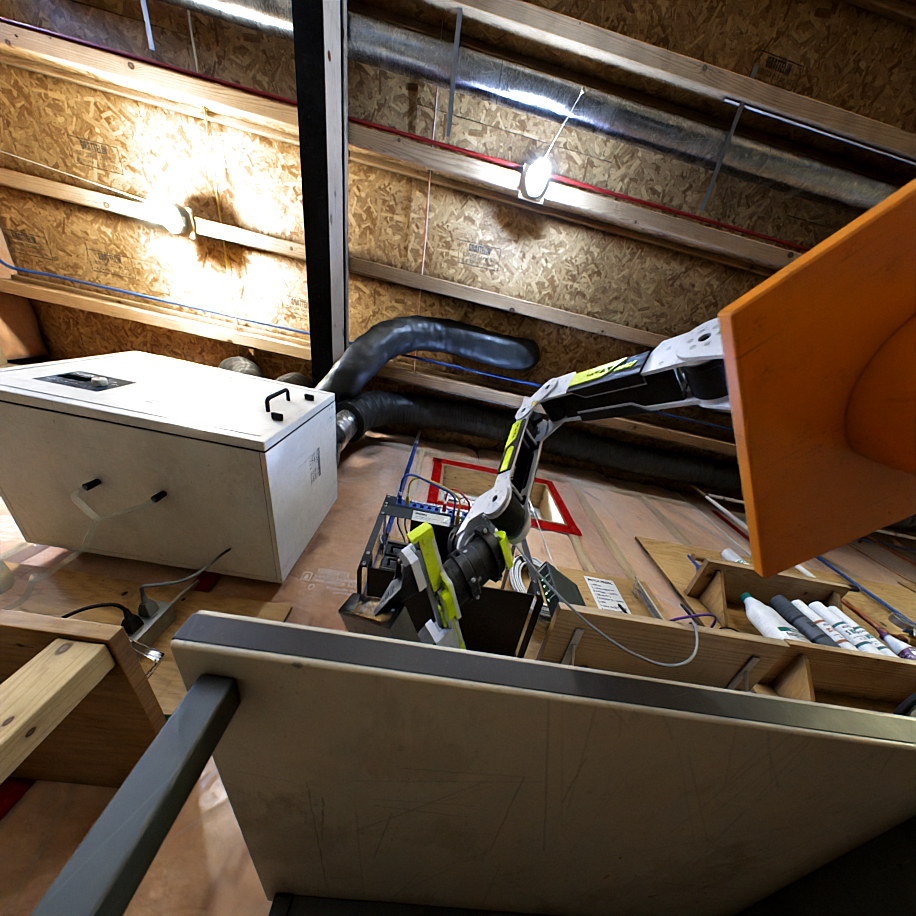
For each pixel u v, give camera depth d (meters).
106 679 0.390
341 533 1.179
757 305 0.166
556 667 0.250
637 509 1.867
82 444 0.695
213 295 1.838
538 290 1.815
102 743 0.456
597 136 1.532
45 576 0.784
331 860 0.372
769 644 0.732
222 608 0.809
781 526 0.227
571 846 0.349
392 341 1.557
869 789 0.286
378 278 1.763
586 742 0.254
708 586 1.215
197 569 0.851
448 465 1.845
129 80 1.299
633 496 2.083
